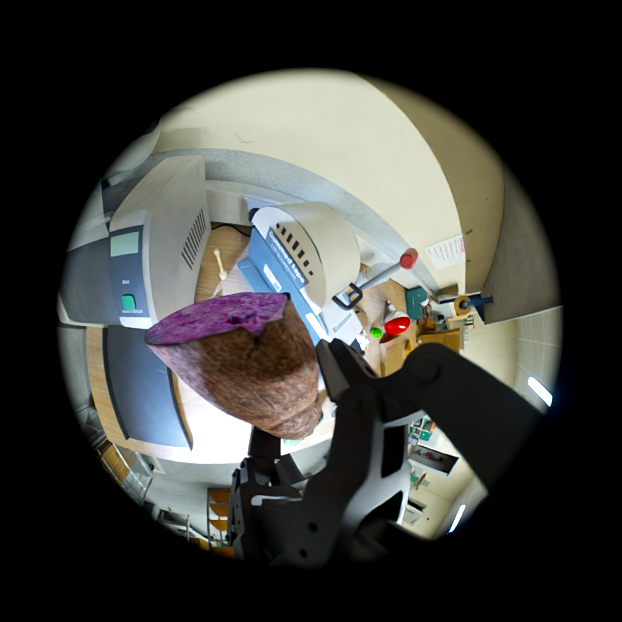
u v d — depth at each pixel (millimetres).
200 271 239
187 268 165
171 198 60
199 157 56
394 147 86
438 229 271
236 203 202
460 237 250
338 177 196
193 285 205
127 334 123
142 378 133
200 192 114
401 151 89
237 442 224
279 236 156
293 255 162
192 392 201
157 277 87
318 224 134
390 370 508
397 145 79
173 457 115
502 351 1028
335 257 151
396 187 187
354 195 244
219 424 216
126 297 57
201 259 224
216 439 200
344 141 102
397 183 174
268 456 54
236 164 135
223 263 268
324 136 95
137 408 103
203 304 61
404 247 428
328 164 163
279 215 130
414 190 175
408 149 77
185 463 483
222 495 476
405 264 167
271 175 186
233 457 205
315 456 1207
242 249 293
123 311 59
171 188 50
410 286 678
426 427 2285
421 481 1438
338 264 159
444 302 1004
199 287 237
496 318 316
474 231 186
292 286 217
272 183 209
